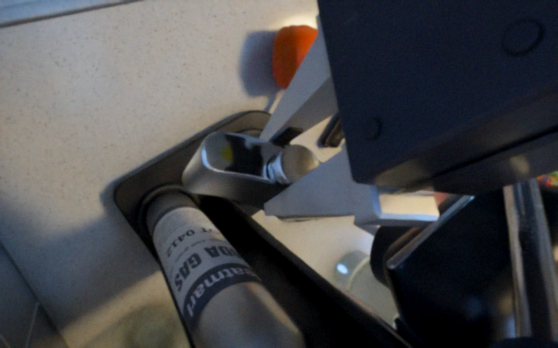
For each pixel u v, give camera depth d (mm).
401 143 83
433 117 77
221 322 200
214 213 460
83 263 415
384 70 90
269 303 211
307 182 150
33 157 369
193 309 227
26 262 387
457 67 73
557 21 59
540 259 105
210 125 453
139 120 411
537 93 61
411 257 172
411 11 85
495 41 67
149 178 411
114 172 410
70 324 423
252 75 465
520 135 76
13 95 351
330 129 545
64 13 354
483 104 68
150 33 397
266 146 182
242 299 211
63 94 370
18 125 358
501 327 139
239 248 376
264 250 352
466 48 72
